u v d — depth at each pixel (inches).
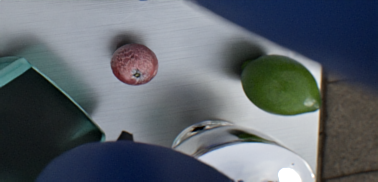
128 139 4.91
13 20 10.77
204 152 9.88
